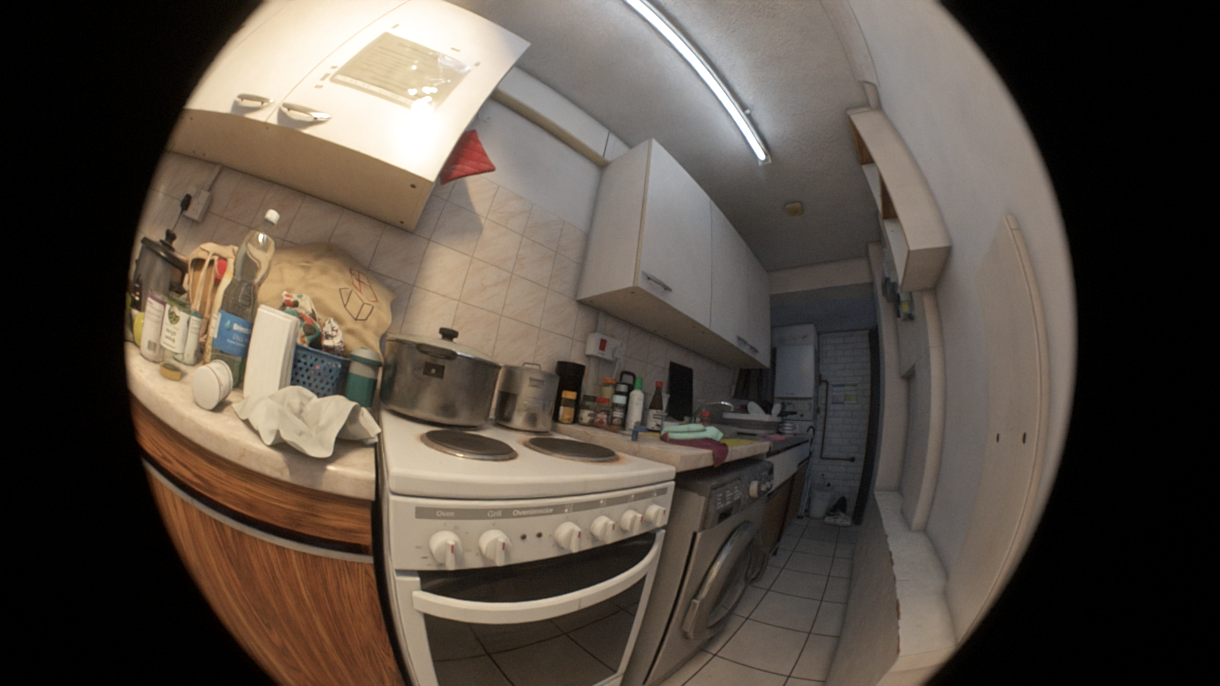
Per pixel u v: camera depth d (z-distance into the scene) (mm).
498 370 640
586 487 387
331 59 254
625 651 409
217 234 255
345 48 268
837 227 1534
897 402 1207
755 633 698
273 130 225
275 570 119
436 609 197
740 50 690
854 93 626
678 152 1364
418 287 754
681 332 1370
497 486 300
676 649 512
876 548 630
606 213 1167
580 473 399
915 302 828
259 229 381
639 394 1008
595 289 1078
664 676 482
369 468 275
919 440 695
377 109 389
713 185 1553
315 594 154
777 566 1303
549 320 1066
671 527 615
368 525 249
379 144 411
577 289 1164
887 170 617
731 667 512
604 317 1253
